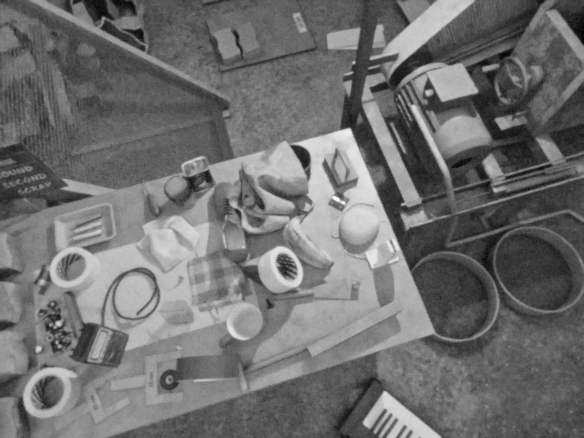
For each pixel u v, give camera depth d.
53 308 1.119
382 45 2.487
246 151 2.242
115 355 1.032
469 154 1.407
